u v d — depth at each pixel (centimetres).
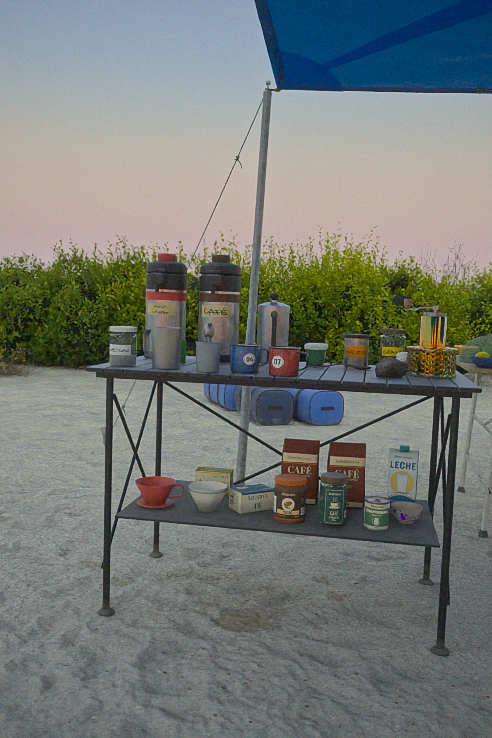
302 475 226.6
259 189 307.3
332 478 203.1
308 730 155.9
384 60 269.4
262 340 235.0
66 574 239.3
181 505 222.0
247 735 153.3
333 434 523.8
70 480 363.5
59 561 250.9
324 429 544.0
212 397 659.8
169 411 606.0
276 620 210.0
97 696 166.3
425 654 192.2
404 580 244.6
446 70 268.5
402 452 218.9
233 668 181.3
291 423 566.5
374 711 164.2
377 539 196.0
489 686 177.1
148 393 720.2
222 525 203.6
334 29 257.5
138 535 281.8
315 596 228.5
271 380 190.6
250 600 223.6
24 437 470.8
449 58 260.5
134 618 207.9
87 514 307.0
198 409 623.5
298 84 295.6
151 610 213.7
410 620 213.3
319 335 929.5
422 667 185.3
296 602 223.3
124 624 203.8
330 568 253.6
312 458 226.0
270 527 203.2
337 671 181.7
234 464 413.5
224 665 182.7
